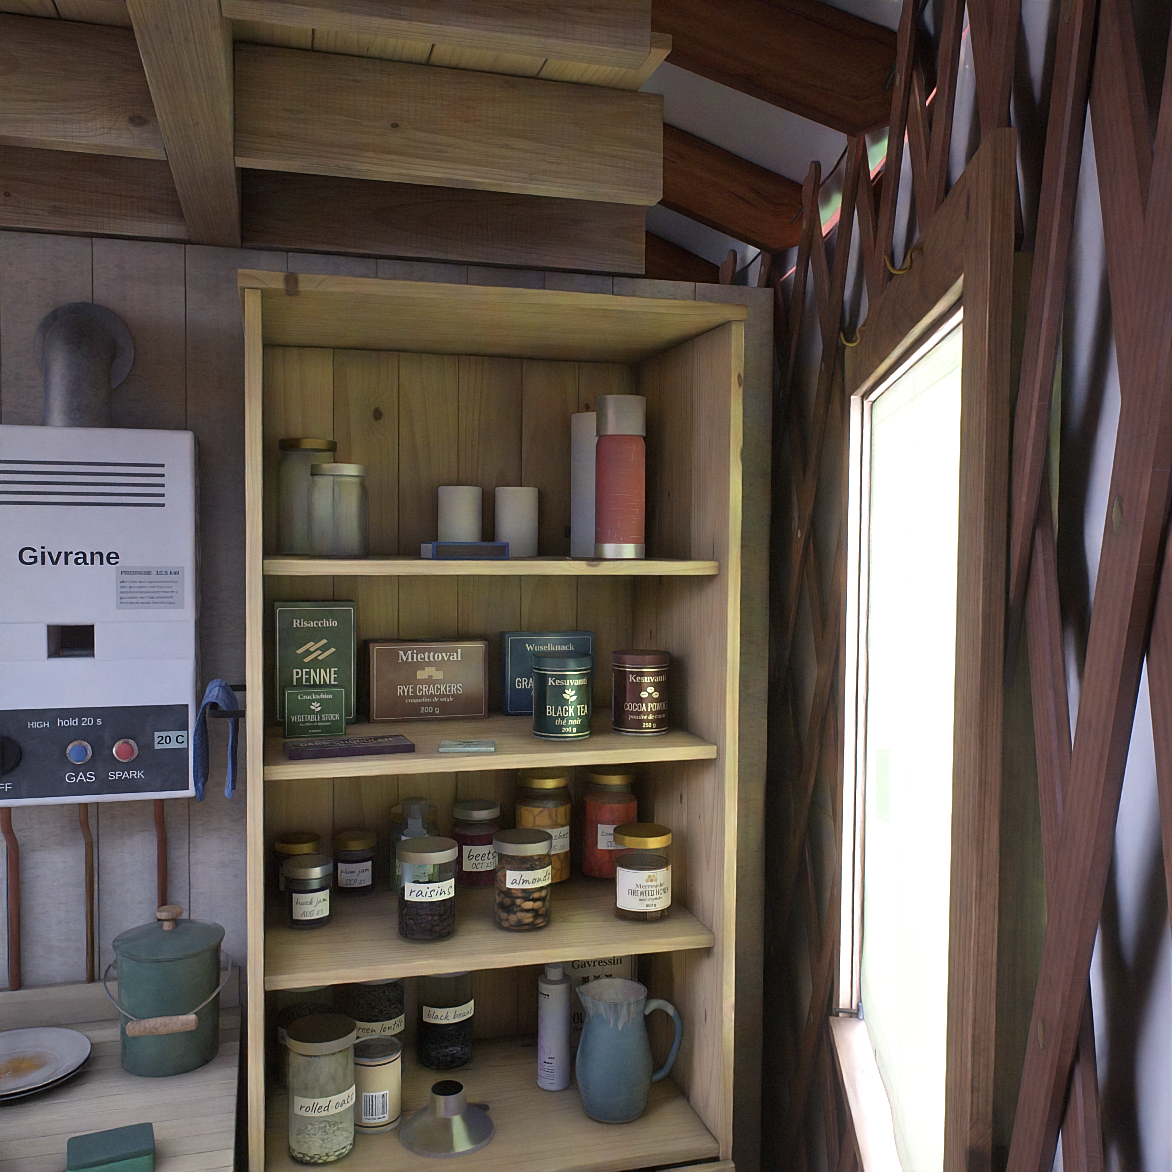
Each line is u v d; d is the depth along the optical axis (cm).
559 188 142.8
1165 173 35.2
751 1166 204.0
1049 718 62.4
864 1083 128.7
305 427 175.5
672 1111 164.2
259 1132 138.2
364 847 171.9
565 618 188.4
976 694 71.3
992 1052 71.7
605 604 190.3
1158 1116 50.2
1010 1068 77.6
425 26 97.6
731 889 154.3
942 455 95.0
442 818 184.1
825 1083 173.5
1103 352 64.1
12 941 166.4
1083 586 68.0
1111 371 62.0
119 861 172.0
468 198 180.3
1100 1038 61.2
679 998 170.8
